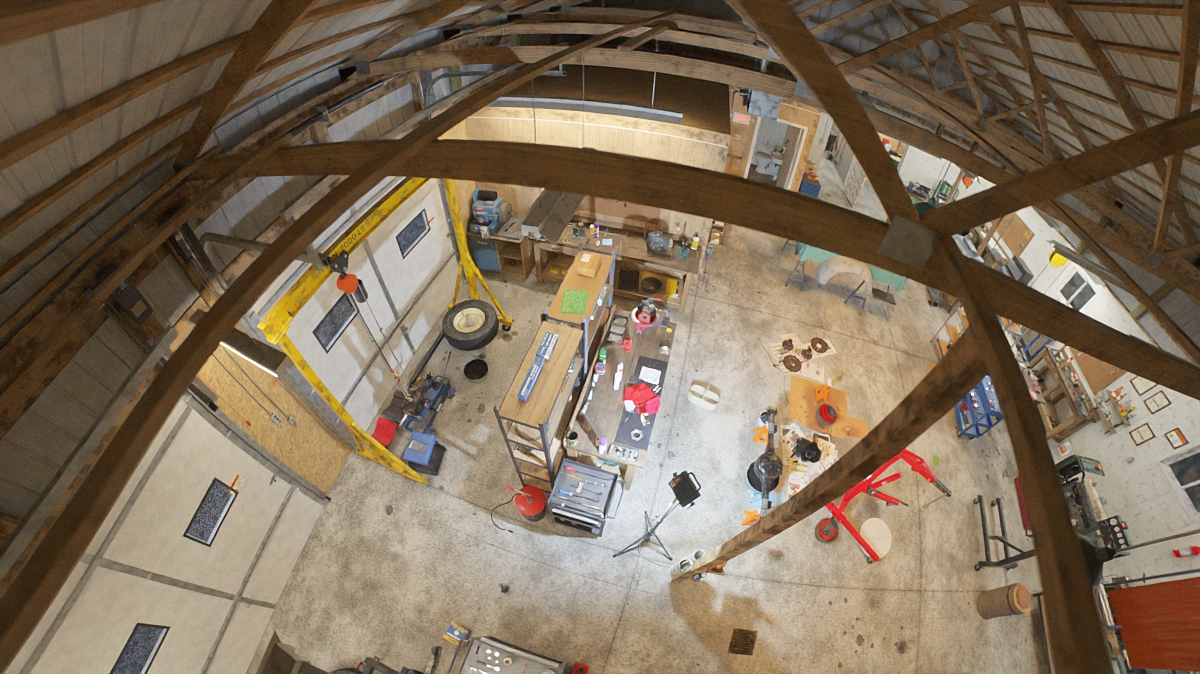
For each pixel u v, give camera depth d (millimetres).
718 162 4489
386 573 3436
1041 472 359
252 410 2788
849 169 8531
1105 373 3061
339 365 3886
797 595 3243
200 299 2167
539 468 3830
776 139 8693
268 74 1701
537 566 3615
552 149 1063
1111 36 1179
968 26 3391
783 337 5566
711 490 4130
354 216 3548
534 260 6467
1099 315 3300
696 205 1060
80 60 378
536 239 5410
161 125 1027
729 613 3212
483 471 4296
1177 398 1851
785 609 3161
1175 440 1783
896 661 2489
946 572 3019
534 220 2311
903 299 6201
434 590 3375
